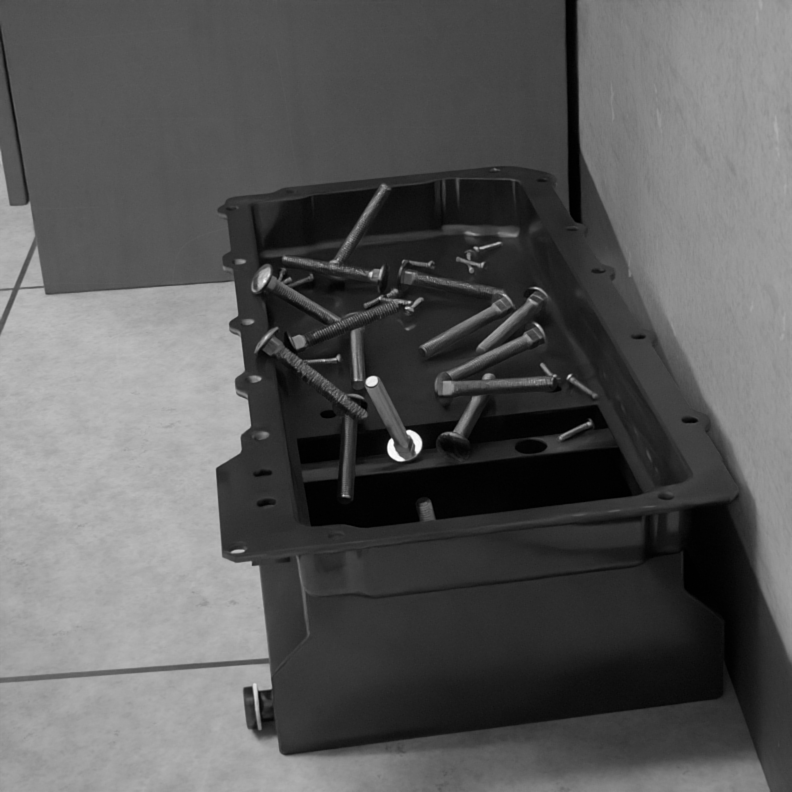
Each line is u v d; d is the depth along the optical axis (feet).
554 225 3.956
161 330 4.764
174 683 3.289
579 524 2.857
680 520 2.909
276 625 3.105
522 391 3.390
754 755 2.997
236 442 4.149
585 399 3.488
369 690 3.038
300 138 4.862
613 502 2.835
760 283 2.701
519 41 4.765
